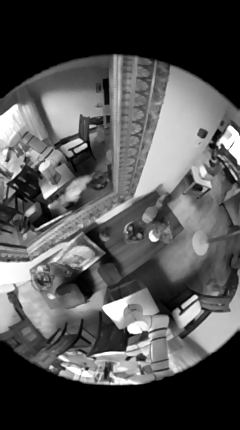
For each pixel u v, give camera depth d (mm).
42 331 922
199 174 1364
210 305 604
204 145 593
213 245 1495
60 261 558
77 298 551
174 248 1527
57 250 823
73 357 349
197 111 181
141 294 802
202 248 1485
